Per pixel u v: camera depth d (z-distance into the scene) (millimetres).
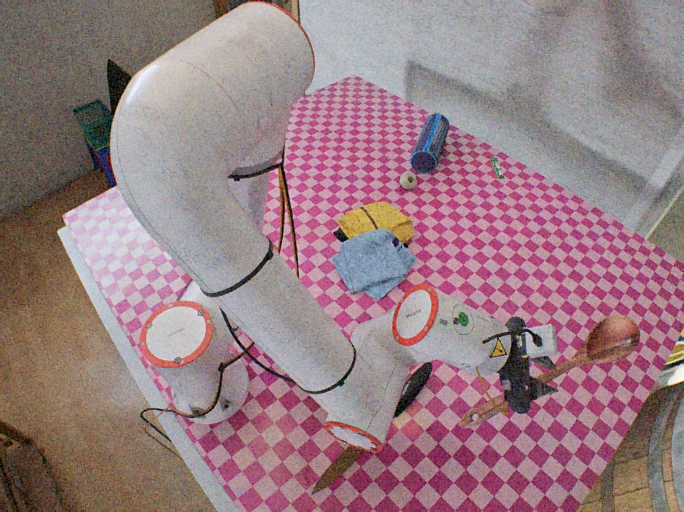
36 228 2324
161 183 296
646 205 1225
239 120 329
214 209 324
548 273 948
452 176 1168
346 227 994
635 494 768
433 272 952
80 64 2211
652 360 797
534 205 1094
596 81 1162
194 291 670
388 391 517
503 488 657
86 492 1416
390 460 694
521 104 1408
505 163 1208
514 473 672
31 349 1805
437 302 473
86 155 2571
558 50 1199
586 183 1376
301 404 759
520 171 1185
